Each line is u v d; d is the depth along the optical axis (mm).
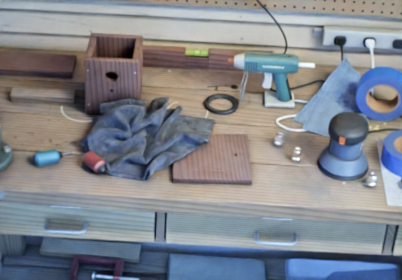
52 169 2392
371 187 2386
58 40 2815
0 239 3078
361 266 3067
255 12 2743
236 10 2741
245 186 2373
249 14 2746
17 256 3111
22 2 2746
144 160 2403
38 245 3155
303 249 2462
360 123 2366
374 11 2695
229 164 2414
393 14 2698
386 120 2608
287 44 2707
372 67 2673
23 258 3105
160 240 2466
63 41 2816
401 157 2407
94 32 2793
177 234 2447
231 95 2676
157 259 3130
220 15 2749
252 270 3086
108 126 2467
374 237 2433
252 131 2550
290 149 2496
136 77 2508
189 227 2433
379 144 2528
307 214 2338
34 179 2359
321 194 2362
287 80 2617
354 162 2394
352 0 2678
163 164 2403
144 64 2762
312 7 2694
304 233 2433
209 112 2609
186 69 2767
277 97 2647
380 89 2732
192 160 2420
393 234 2433
